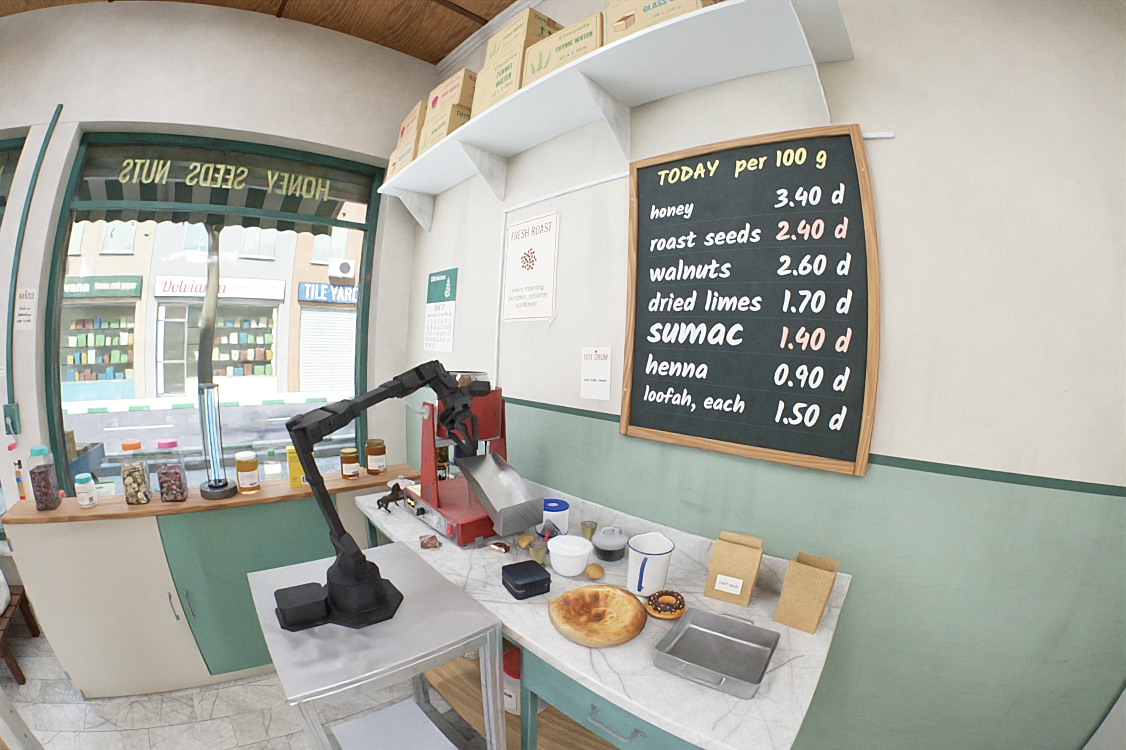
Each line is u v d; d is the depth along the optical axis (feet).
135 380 23.100
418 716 3.178
